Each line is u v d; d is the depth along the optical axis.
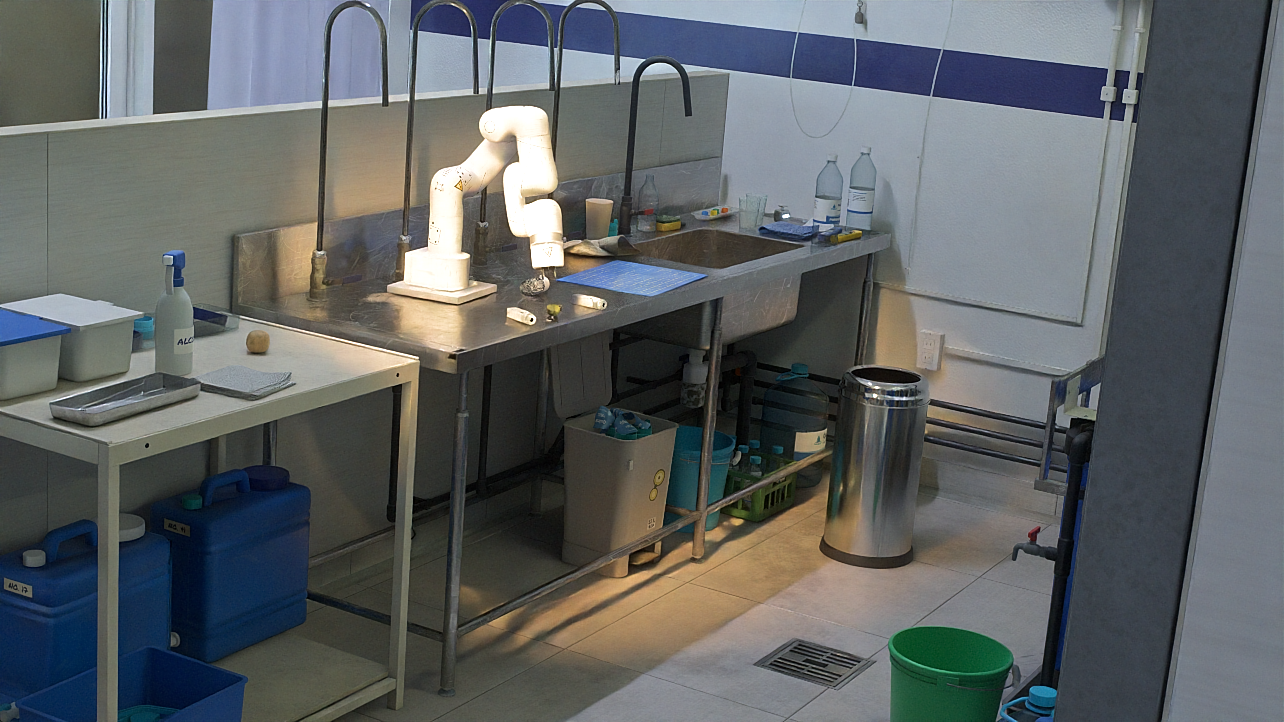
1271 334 0.670
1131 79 5.415
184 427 3.372
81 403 3.411
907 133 5.826
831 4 5.883
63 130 3.738
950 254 5.821
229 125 4.148
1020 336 5.749
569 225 5.389
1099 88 5.495
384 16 6.566
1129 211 0.697
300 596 4.294
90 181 3.828
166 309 3.645
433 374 4.998
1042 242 5.663
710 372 5.060
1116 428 0.713
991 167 5.705
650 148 5.760
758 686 4.403
